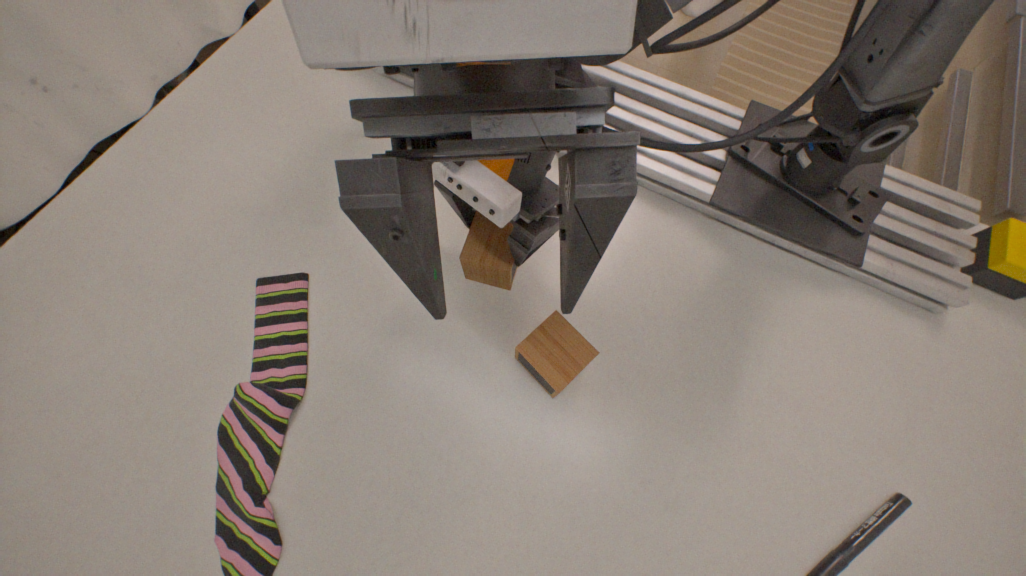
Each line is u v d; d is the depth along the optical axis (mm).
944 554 404
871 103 352
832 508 417
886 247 480
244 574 379
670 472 426
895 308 496
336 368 456
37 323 467
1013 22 959
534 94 146
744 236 527
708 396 454
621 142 150
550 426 439
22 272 489
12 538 392
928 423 449
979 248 504
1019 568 401
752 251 520
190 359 456
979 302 501
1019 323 493
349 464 422
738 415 447
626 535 404
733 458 432
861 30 219
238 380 449
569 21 101
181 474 415
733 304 494
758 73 1720
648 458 430
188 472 416
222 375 451
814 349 476
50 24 455
